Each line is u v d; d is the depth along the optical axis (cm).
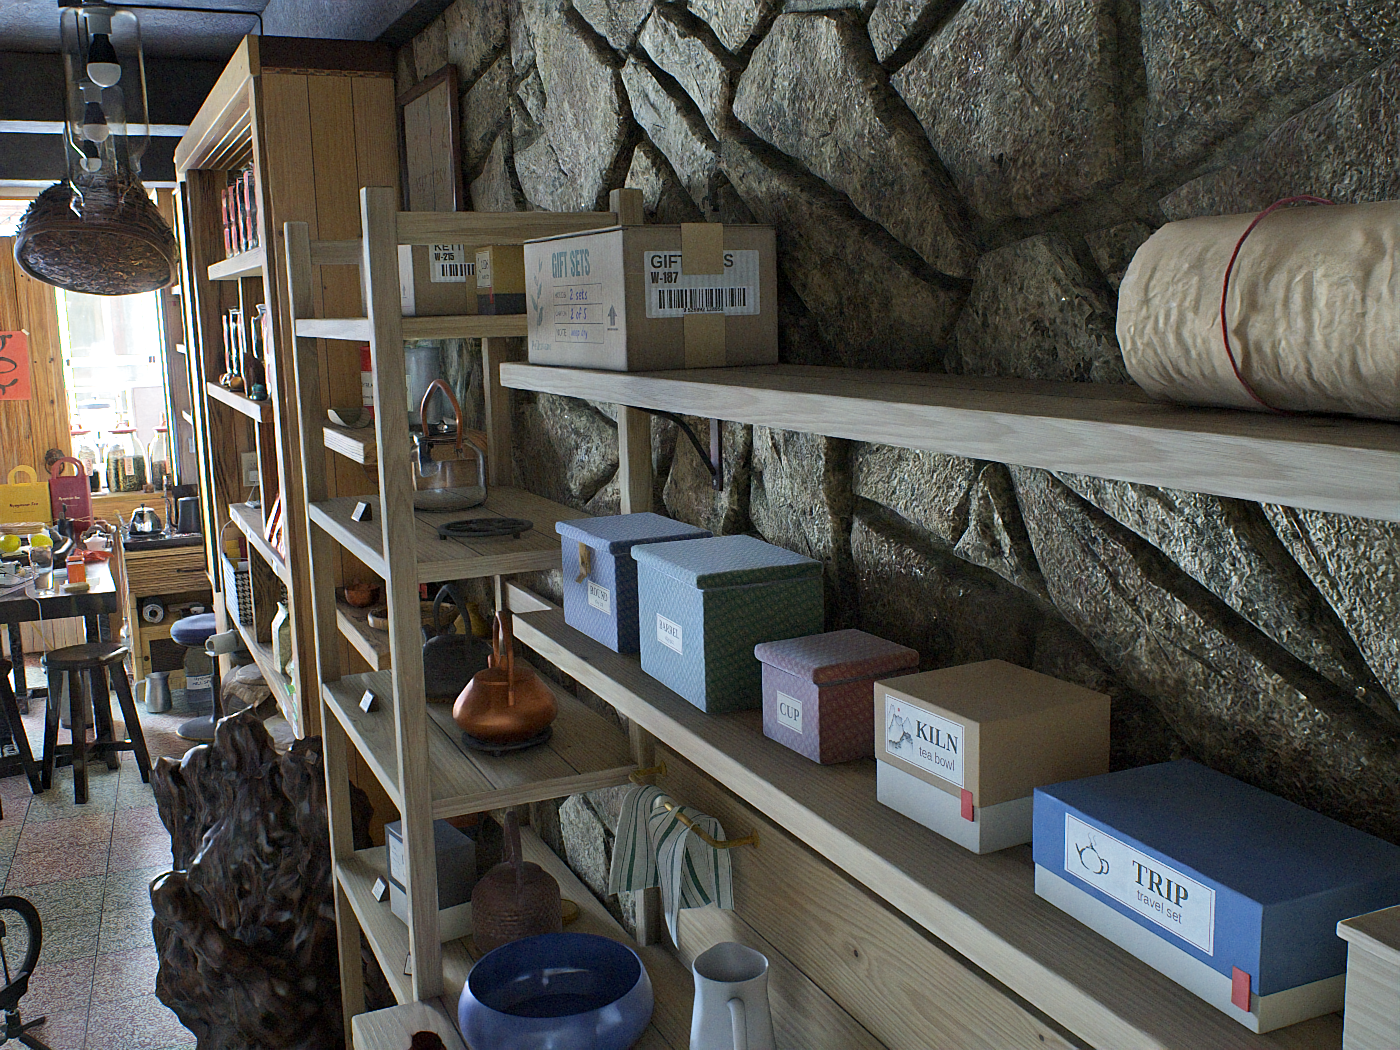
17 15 437.6
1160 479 68.2
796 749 119.8
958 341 119.4
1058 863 87.6
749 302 143.4
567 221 175.1
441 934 208.3
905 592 131.5
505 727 192.2
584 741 200.0
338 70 295.1
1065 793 88.2
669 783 185.5
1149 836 80.9
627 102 186.4
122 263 479.5
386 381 167.4
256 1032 275.6
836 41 133.6
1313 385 66.9
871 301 131.9
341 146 297.6
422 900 178.7
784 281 152.7
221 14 444.3
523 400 244.4
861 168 131.5
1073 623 109.5
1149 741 104.7
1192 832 81.3
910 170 123.6
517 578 247.8
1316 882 74.0
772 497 156.6
